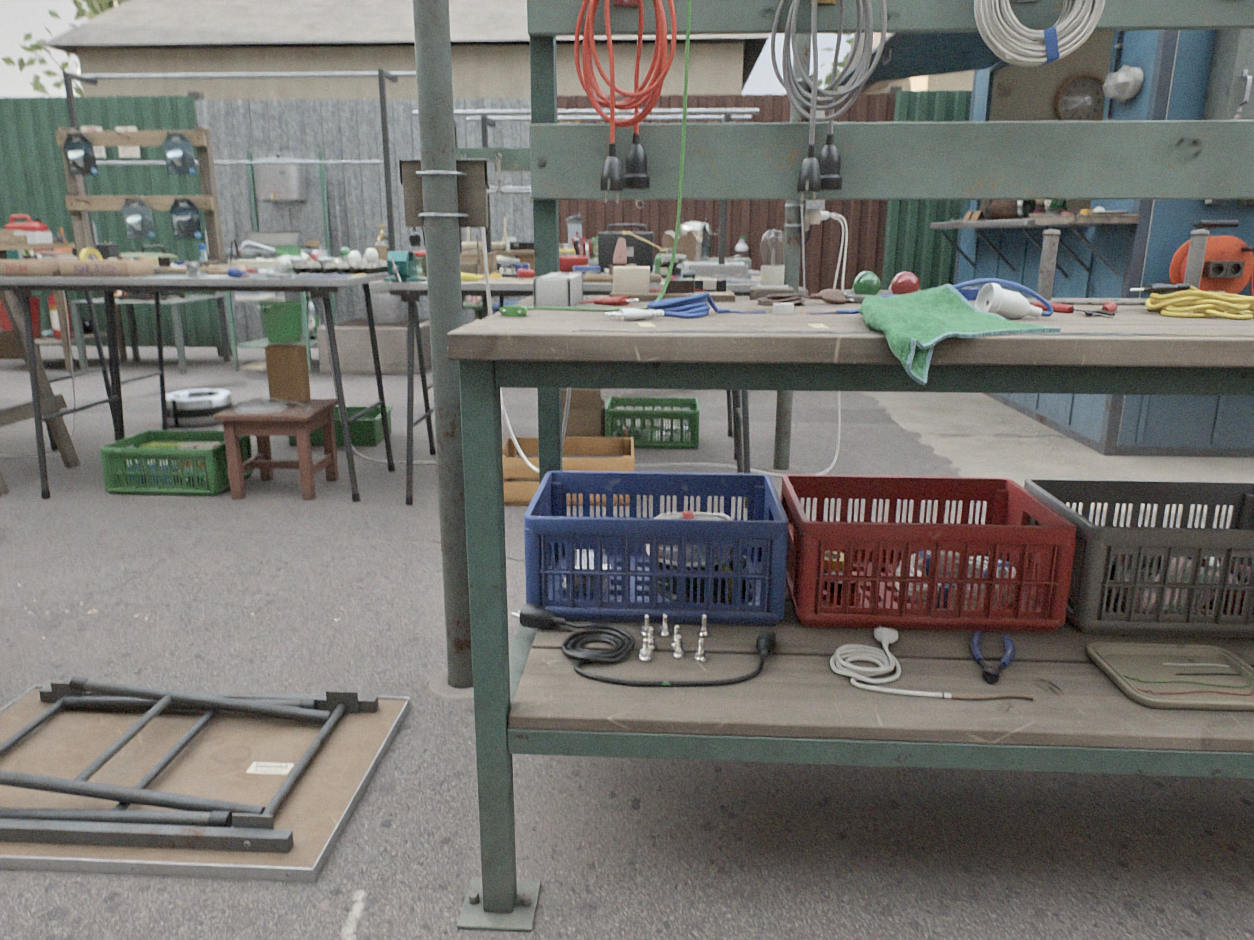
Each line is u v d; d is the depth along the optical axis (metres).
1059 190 1.449
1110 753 1.080
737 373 0.988
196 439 3.331
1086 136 1.426
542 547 1.350
